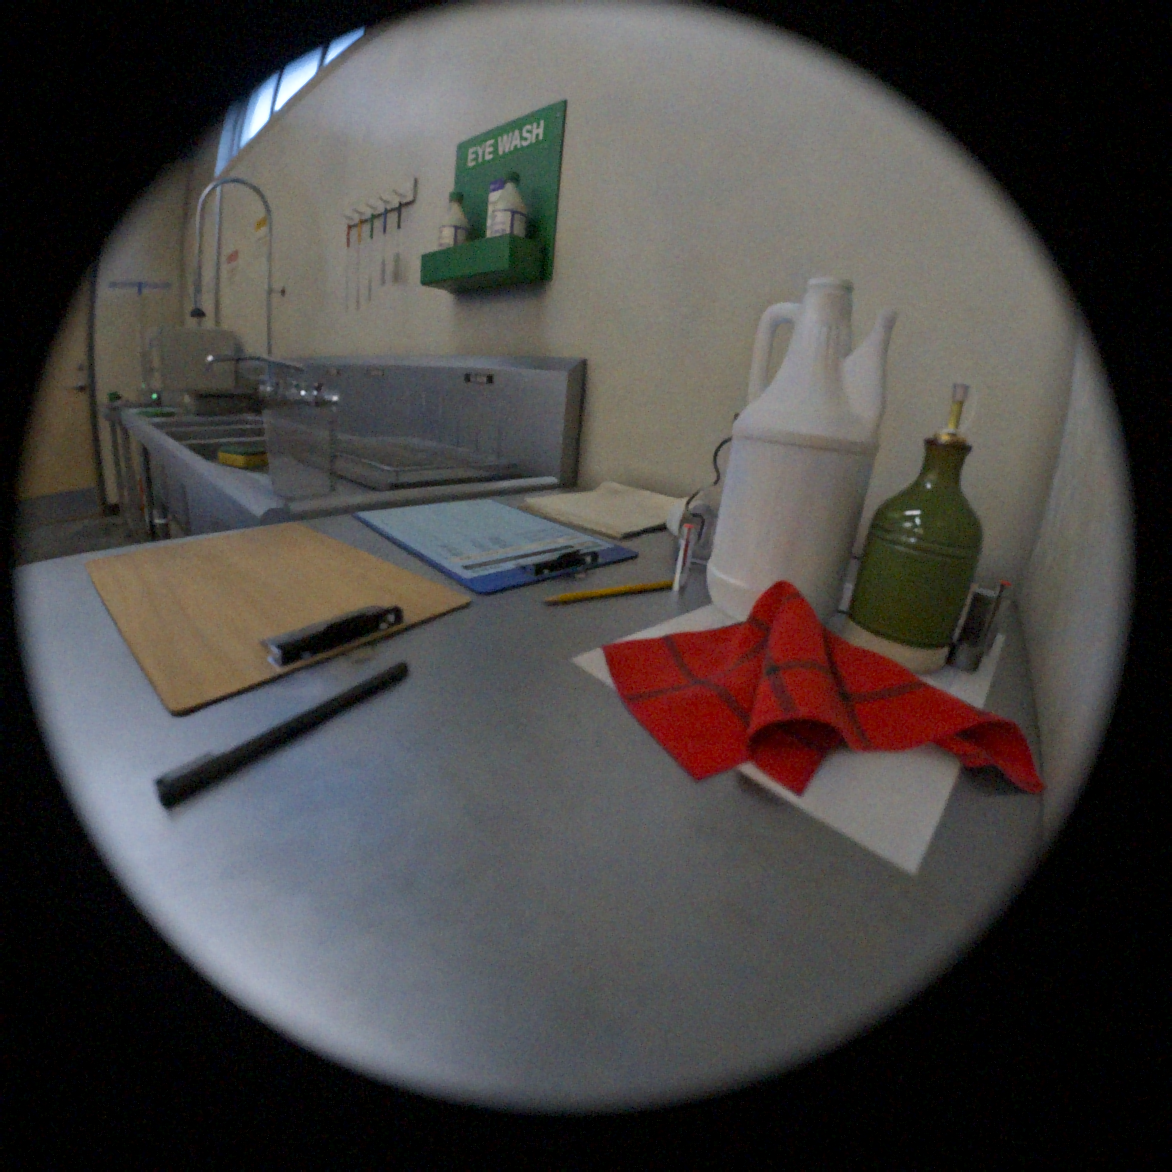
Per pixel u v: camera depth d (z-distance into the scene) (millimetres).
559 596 432
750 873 189
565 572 501
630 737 269
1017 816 215
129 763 202
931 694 287
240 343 2390
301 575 431
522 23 882
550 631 380
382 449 992
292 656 304
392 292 1354
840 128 581
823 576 393
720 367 775
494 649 347
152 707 243
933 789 238
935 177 523
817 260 648
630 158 801
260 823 188
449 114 1078
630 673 326
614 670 327
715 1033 129
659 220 792
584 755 252
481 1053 120
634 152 794
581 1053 123
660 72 727
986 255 510
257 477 858
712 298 761
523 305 1031
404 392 1302
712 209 729
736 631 391
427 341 1279
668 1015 135
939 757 264
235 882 160
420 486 827
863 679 315
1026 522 542
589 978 146
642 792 230
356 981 135
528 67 900
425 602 402
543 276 973
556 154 894
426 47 1092
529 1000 137
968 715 262
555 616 407
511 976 144
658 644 361
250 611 356
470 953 150
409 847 189
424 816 205
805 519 378
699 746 263
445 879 177
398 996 133
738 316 740
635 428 902
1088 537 302
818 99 587
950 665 373
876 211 583
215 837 177
